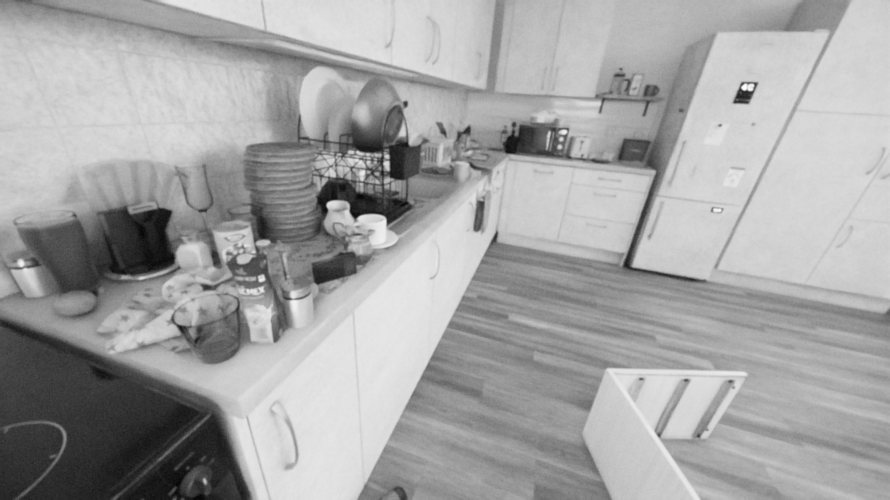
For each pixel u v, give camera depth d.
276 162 0.831
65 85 0.648
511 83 2.969
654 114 2.972
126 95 0.740
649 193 2.847
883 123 2.135
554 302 2.413
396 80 1.904
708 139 2.402
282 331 0.578
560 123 2.933
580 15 2.625
